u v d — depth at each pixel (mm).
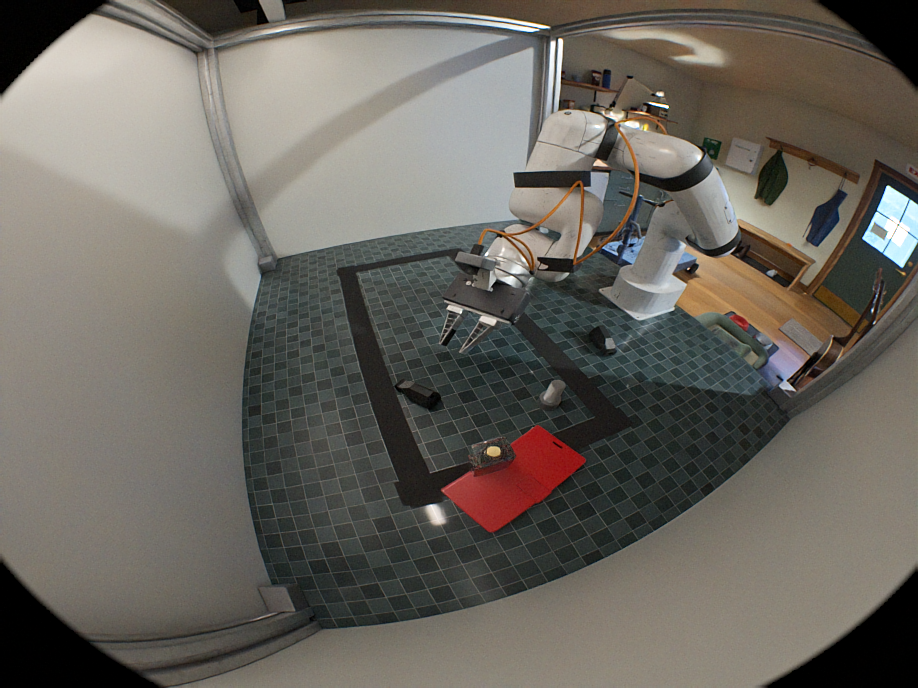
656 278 527
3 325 57
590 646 66
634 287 548
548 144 304
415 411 421
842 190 1319
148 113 192
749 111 1713
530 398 437
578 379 462
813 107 980
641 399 426
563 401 431
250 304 600
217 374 376
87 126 94
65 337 122
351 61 427
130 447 158
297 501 303
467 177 804
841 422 164
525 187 355
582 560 245
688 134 2604
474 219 934
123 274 210
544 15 1056
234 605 124
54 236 105
